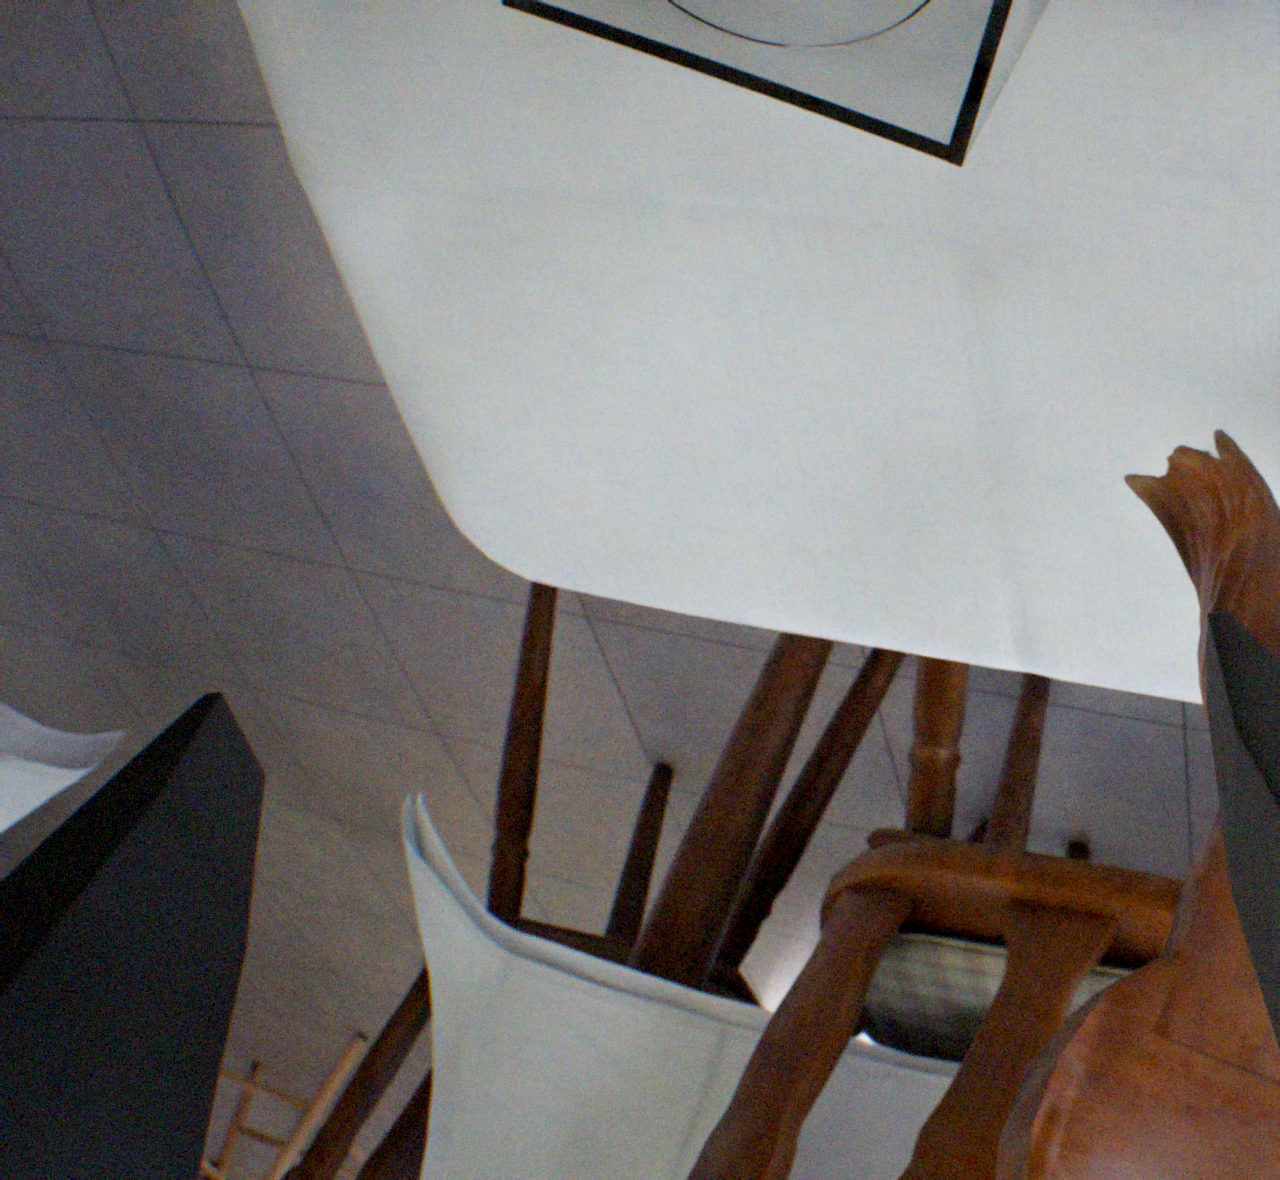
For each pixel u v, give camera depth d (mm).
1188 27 335
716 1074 1284
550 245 418
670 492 481
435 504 1874
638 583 517
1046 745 1948
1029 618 487
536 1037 1285
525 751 1752
